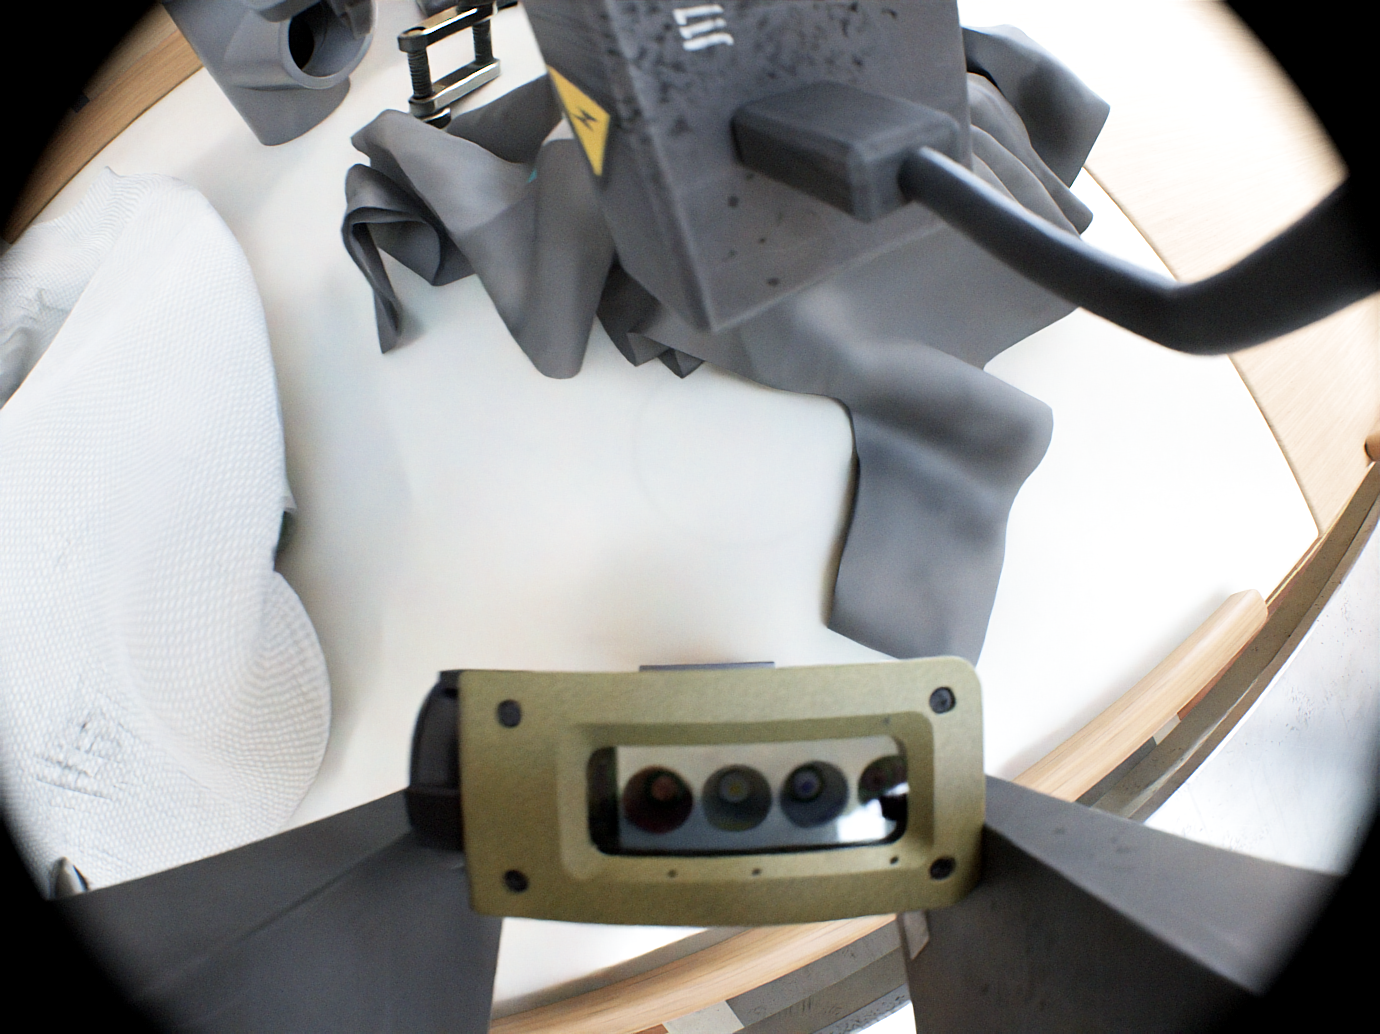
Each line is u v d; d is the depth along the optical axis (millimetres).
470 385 206
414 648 186
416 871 61
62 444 134
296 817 173
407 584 191
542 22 51
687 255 61
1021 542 185
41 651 123
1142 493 186
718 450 196
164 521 130
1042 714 172
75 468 137
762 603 185
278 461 145
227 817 143
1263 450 187
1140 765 242
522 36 257
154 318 154
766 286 67
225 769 130
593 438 199
